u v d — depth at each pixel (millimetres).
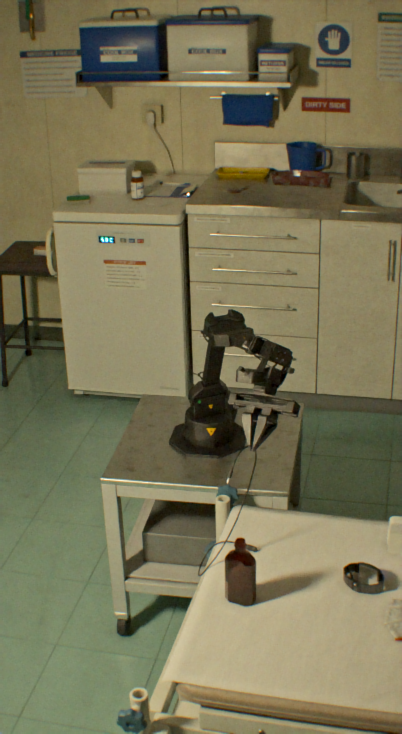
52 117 4021
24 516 3197
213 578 1955
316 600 1878
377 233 3382
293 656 1732
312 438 3622
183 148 3960
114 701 2404
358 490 3284
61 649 2591
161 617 2710
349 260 3453
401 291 3462
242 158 3906
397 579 1927
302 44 3650
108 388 3854
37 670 2514
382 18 3529
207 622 1829
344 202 3537
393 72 3617
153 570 2567
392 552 2004
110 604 2769
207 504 2676
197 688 1668
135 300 3646
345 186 3653
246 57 3482
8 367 4276
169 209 3519
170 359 3729
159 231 3494
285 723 1647
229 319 2262
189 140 3938
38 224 4270
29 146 4105
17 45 3902
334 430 3672
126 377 3811
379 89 3664
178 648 1769
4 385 4095
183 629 1823
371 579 1931
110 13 3756
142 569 2572
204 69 3540
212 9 3527
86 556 2986
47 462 3517
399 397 3660
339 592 1898
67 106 3983
